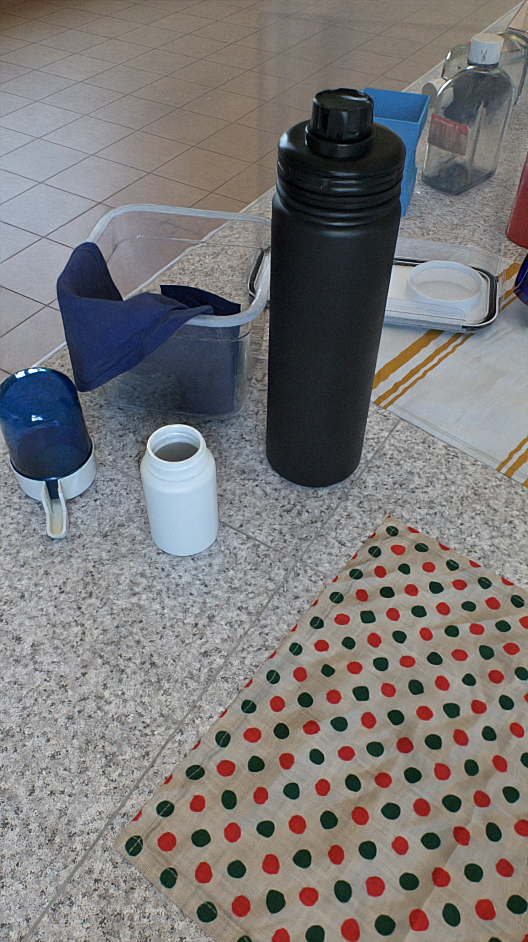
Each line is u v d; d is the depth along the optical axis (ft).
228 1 14.584
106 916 1.112
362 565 1.567
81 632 1.449
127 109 10.681
